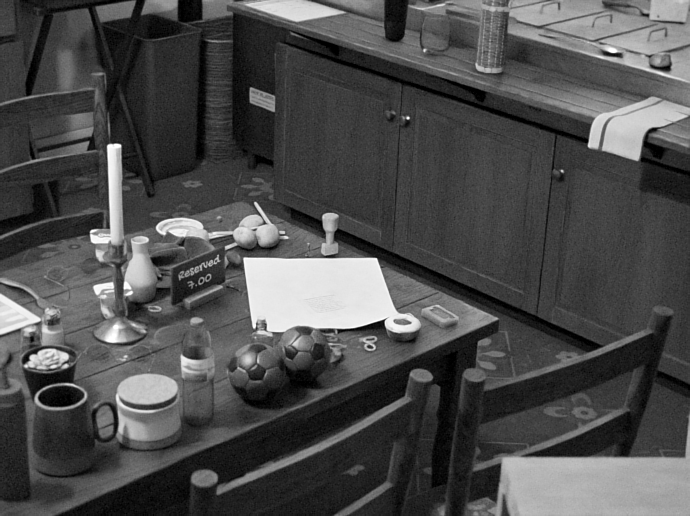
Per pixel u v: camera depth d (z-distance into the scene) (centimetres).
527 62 374.3
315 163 449.9
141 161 490.4
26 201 450.1
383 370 225.6
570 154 369.0
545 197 379.6
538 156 377.6
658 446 346.1
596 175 364.3
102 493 189.3
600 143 328.4
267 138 502.1
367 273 260.9
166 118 500.1
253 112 504.2
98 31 488.1
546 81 356.8
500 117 384.2
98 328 233.2
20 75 432.5
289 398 215.7
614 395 369.8
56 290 249.0
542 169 377.7
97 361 224.3
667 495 150.4
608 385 374.9
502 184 390.4
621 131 324.2
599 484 151.9
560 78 360.5
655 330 196.7
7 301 242.9
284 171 463.4
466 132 395.5
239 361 210.5
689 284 351.1
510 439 346.6
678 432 352.9
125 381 202.7
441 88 401.1
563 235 378.7
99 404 195.9
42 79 498.3
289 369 216.9
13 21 424.4
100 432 204.1
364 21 410.1
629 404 203.3
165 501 205.0
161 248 261.7
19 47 428.9
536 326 404.8
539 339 399.2
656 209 352.6
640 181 354.1
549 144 373.5
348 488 323.3
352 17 414.0
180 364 224.7
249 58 497.6
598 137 328.4
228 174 517.6
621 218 361.9
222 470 211.9
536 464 155.3
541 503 148.0
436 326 241.2
